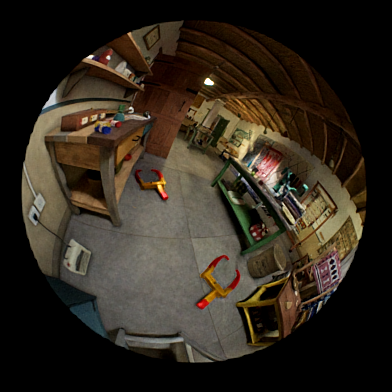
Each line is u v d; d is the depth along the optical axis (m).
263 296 0.483
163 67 0.703
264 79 0.835
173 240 0.889
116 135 0.291
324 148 0.866
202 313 0.403
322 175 1.421
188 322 0.302
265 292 0.547
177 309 0.393
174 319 0.304
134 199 1.002
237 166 1.484
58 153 0.156
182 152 2.730
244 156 5.030
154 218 0.968
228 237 1.221
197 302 0.490
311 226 1.626
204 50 0.542
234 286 0.641
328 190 1.175
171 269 0.668
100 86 0.239
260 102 1.994
